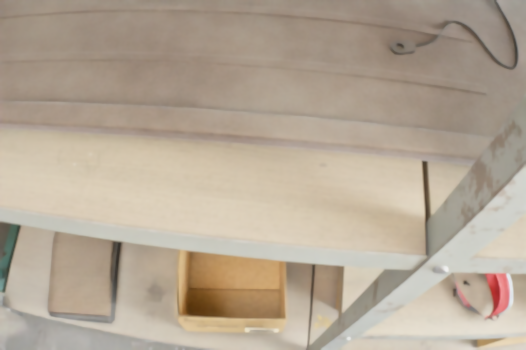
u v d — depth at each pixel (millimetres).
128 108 423
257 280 1354
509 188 253
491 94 458
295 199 405
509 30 511
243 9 497
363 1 516
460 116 441
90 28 488
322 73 459
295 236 389
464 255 364
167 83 449
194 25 488
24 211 390
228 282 1349
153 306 1310
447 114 442
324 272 1374
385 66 468
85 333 1351
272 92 446
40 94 443
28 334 1332
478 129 435
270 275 1362
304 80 454
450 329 791
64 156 419
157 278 1351
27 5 513
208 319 1135
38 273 1336
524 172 235
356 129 417
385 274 525
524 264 387
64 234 1369
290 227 393
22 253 1363
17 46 477
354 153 423
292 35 483
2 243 1477
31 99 440
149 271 1360
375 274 843
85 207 395
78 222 391
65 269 1315
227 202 402
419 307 812
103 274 1316
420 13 512
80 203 397
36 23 495
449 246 347
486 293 823
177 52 469
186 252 1297
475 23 511
